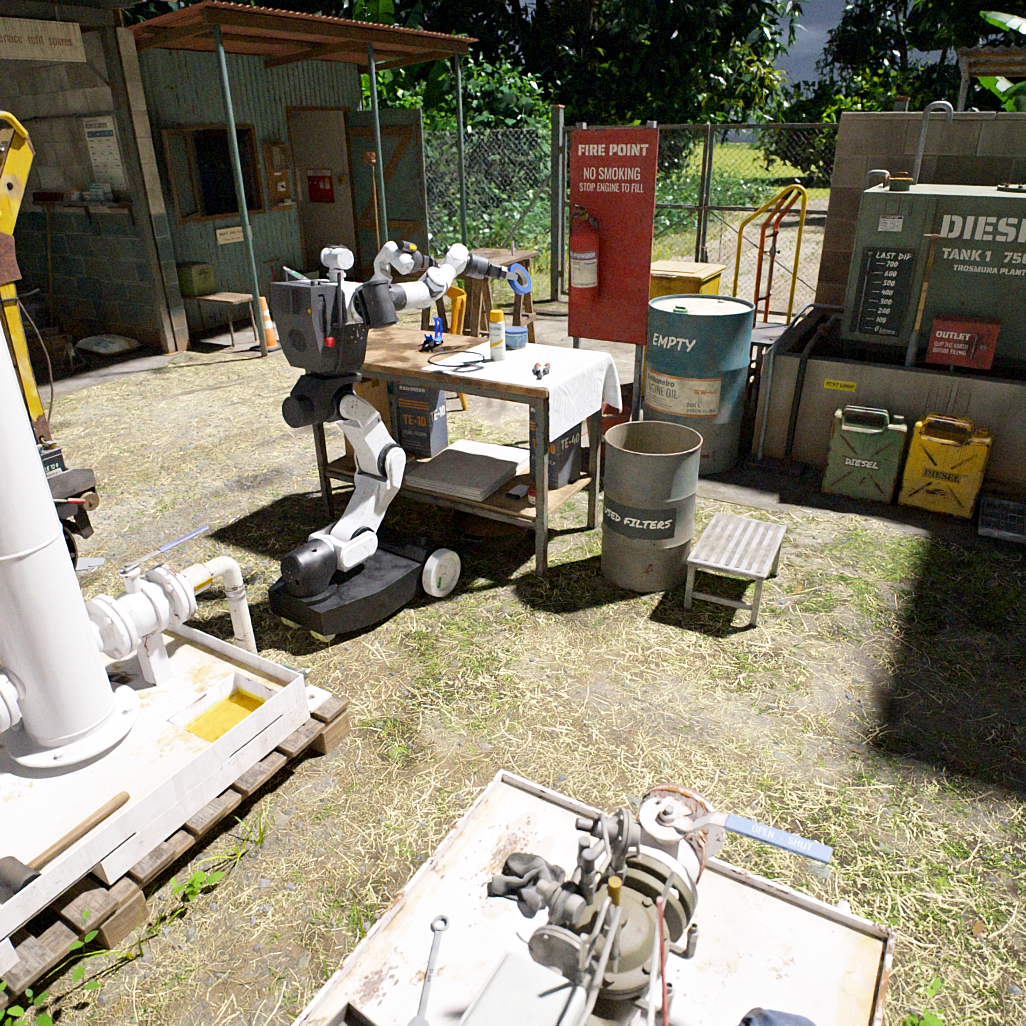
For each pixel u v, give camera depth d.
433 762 2.372
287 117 8.100
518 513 3.290
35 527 1.811
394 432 3.918
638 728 2.488
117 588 3.326
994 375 4.775
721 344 3.977
